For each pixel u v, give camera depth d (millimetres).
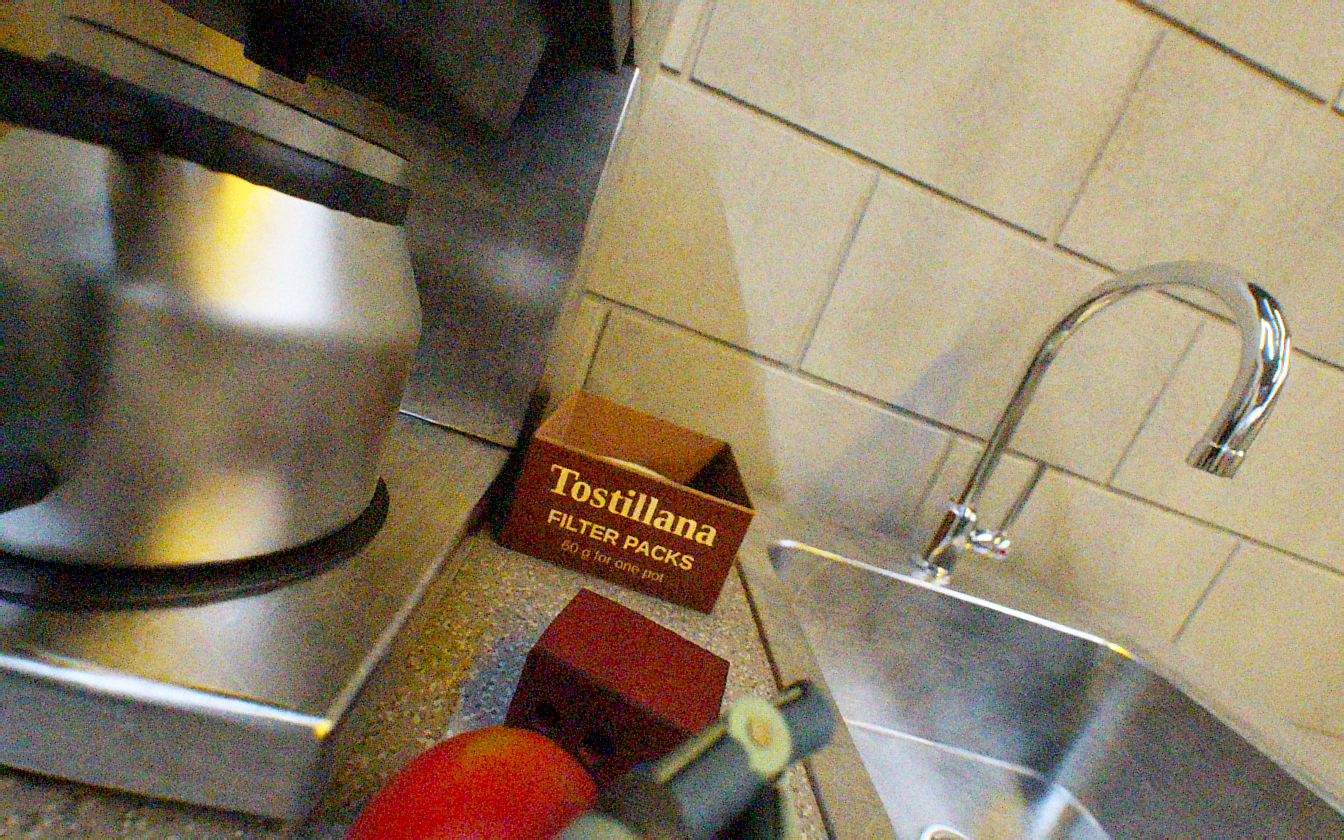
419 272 340
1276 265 615
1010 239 584
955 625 552
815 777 247
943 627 551
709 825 92
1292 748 491
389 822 120
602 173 334
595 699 189
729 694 283
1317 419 667
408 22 137
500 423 368
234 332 153
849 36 525
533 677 195
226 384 157
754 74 526
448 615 263
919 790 503
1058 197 577
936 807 491
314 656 165
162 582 167
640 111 422
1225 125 573
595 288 564
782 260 572
